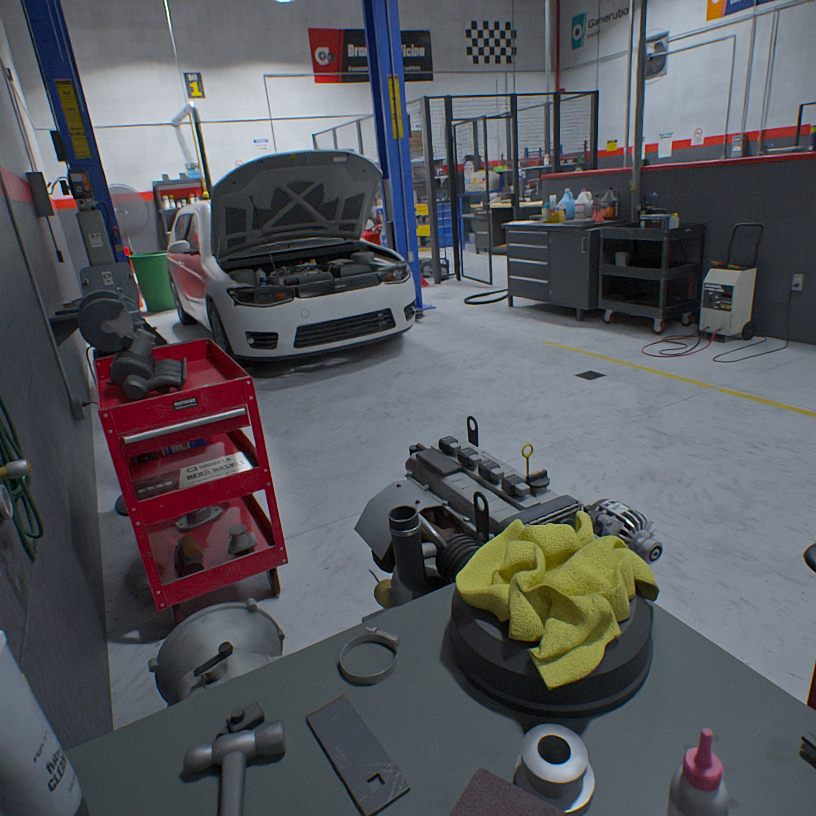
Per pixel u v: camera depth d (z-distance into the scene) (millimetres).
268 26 10396
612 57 12129
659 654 712
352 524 2661
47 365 2589
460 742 626
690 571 2148
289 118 10985
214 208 4738
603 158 12965
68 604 1584
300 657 762
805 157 4134
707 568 2155
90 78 9416
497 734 631
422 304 7005
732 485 2671
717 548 2258
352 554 2444
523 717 647
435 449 1573
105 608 2262
